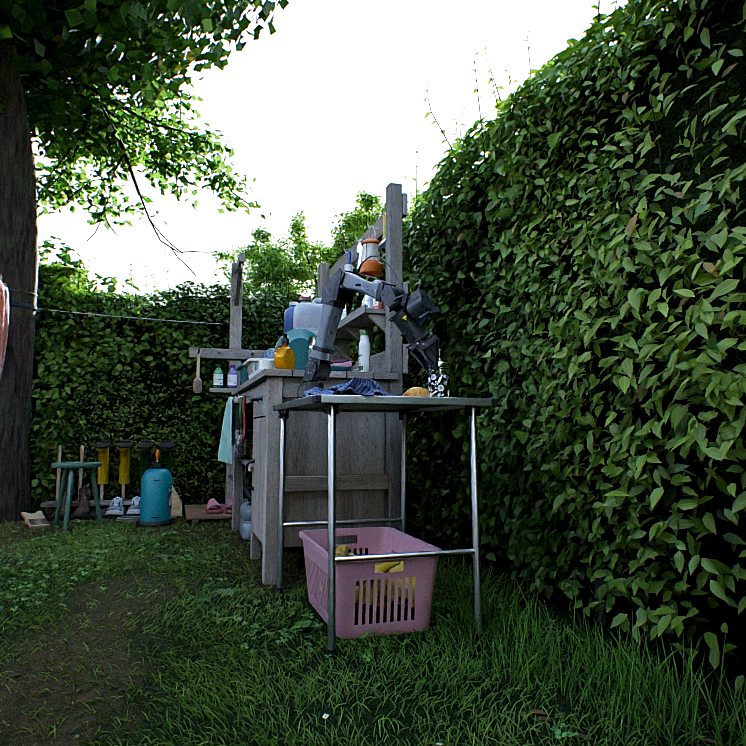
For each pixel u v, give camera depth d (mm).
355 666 1589
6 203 4246
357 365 3352
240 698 1397
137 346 5130
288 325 3755
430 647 1730
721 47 1546
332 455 1715
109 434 4947
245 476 2887
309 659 1621
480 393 2738
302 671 1540
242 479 3778
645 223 1582
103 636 1815
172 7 3952
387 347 2700
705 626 1713
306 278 23203
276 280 22405
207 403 5318
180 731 1210
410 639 1798
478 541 1814
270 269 21909
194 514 4182
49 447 4823
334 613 1664
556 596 2279
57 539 3350
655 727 1231
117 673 1538
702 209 1378
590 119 1959
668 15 1746
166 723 1276
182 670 1559
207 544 3280
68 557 2877
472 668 1547
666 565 1707
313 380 2138
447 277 2868
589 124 2088
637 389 1570
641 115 1774
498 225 2641
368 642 1771
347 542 2599
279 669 1539
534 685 1436
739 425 1206
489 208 2402
